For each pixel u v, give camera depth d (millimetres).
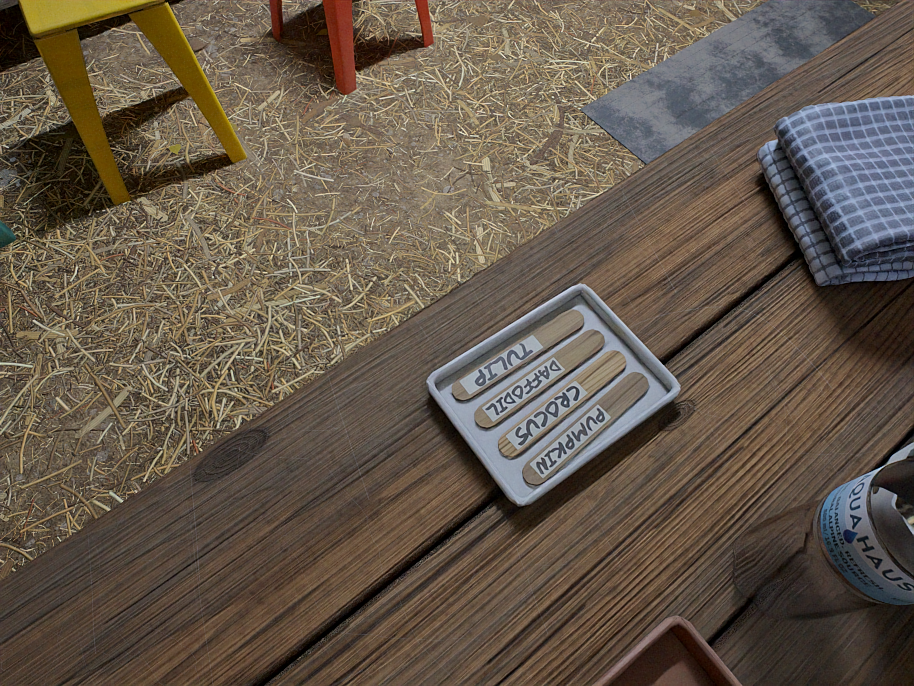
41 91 1751
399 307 1453
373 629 385
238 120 1722
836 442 453
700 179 570
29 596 388
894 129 510
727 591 402
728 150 589
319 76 1816
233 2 1965
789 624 394
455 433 447
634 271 519
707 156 584
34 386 1331
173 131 1695
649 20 1988
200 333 1404
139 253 1502
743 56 1911
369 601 395
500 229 1571
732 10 2026
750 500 430
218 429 1299
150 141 1675
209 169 1634
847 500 298
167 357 1373
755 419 459
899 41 675
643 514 423
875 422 461
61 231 1525
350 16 1630
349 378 465
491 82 1827
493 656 380
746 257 530
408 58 1866
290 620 386
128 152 1654
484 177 1651
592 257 525
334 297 1460
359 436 444
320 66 1837
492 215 1591
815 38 1964
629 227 541
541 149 1706
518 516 420
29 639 377
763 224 548
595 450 429
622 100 1801
